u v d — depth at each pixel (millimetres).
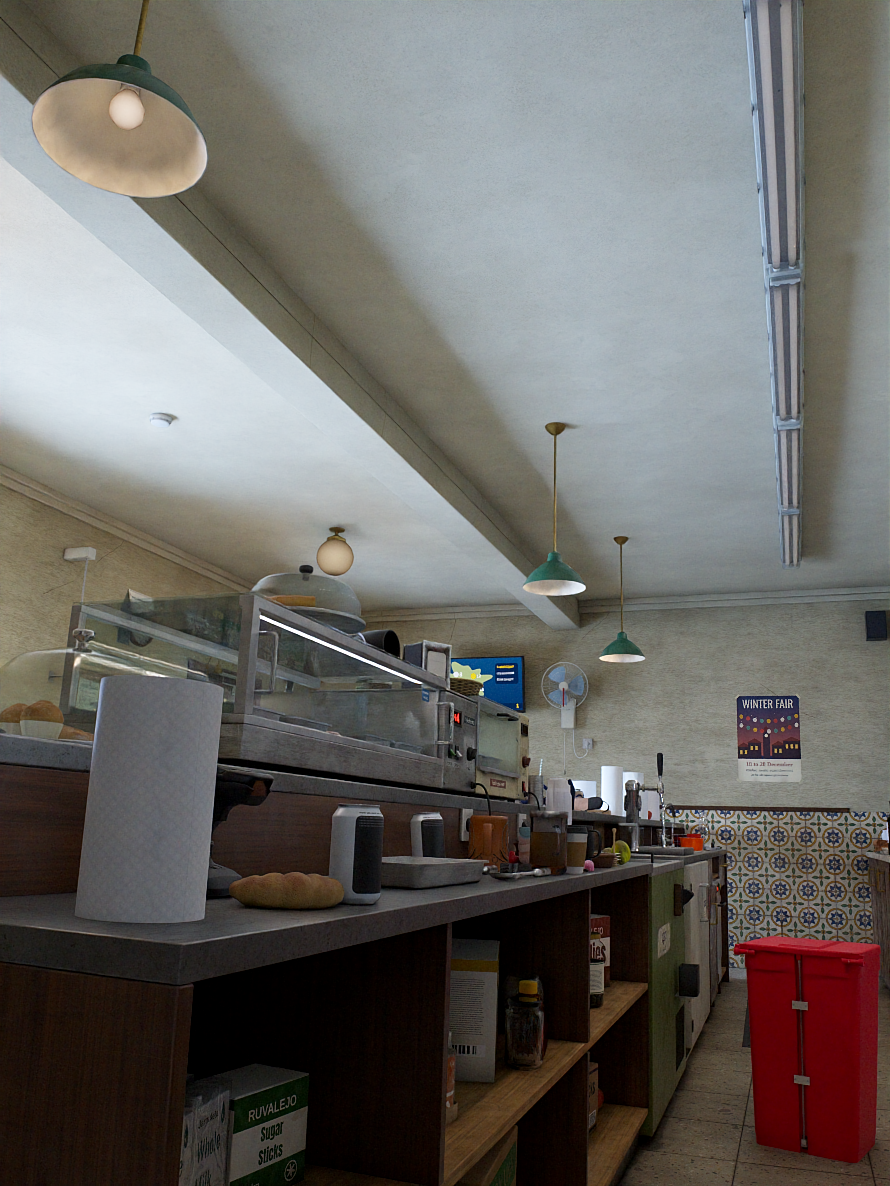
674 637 7820
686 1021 3917
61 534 5922
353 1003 1342
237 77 2490
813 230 3039
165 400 4502
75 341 3954
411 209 3029
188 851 889
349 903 1144
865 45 2290
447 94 2531
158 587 6836
